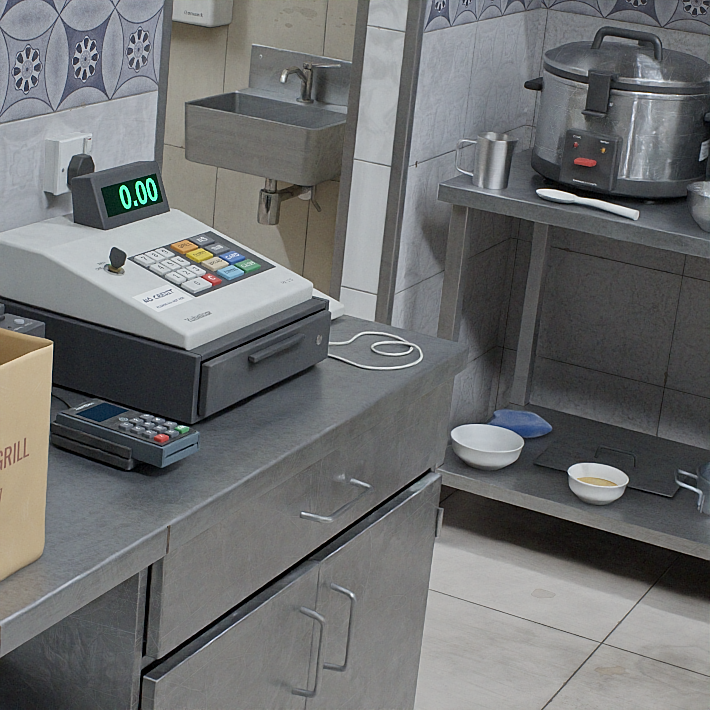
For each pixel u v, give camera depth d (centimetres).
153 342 243.2
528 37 454.0
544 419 464.1
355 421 255.0
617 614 406.9
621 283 464.8
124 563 205.8
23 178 277.9
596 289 468.4
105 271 249.4
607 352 471.3
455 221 407.1
